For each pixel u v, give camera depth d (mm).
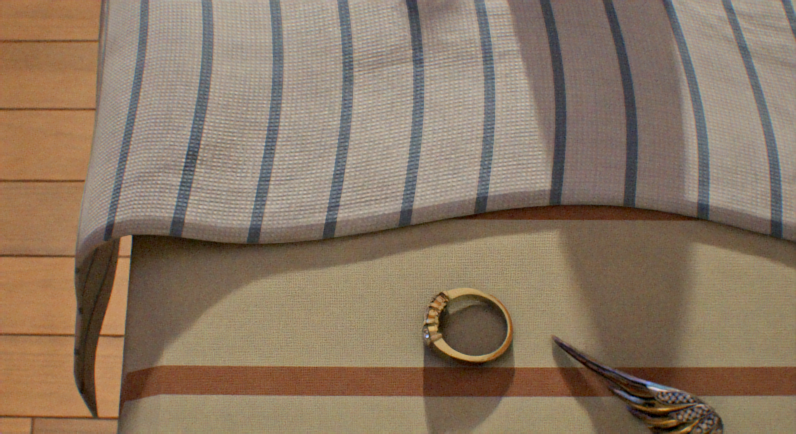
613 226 512
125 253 1531
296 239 508
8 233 1539
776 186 517
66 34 1643
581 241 510
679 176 519
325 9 548
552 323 497
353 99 531
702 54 541
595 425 482
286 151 521
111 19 556
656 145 524
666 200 515
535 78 536
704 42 543
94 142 535
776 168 520
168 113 521
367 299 500
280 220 510
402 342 494
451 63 538
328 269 505
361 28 544
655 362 491
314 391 486
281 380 488
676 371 490
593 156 522
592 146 524
